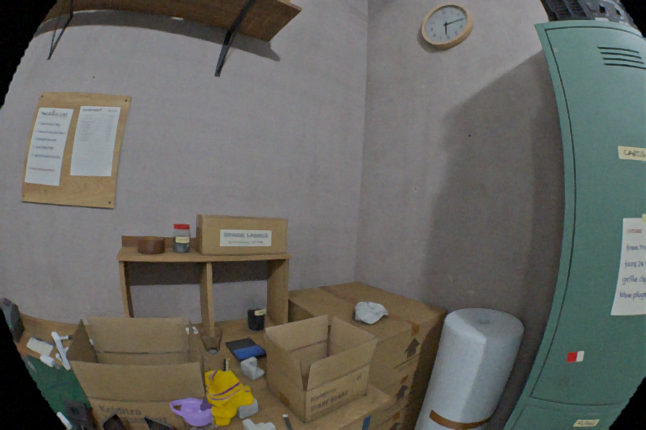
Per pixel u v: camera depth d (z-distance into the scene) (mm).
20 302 354
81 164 647
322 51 1381
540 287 789
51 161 540
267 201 1219
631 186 281
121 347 465
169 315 909
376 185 1513
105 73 663
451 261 1124
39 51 312
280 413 530
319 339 764
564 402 310
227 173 1085
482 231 1019
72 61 522
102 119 689
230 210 1102
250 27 978
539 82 793
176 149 929
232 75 1057
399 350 851
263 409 535
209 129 1016
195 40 911
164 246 805
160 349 540
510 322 732
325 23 1381
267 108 1190
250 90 1124
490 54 961
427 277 1215
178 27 842
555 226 768
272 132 1217
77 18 442
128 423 282
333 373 551
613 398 172
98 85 653
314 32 1334
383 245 1447
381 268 1446
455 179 1134
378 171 1507
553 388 352
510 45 872
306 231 1369
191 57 915
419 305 1145
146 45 763
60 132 556
